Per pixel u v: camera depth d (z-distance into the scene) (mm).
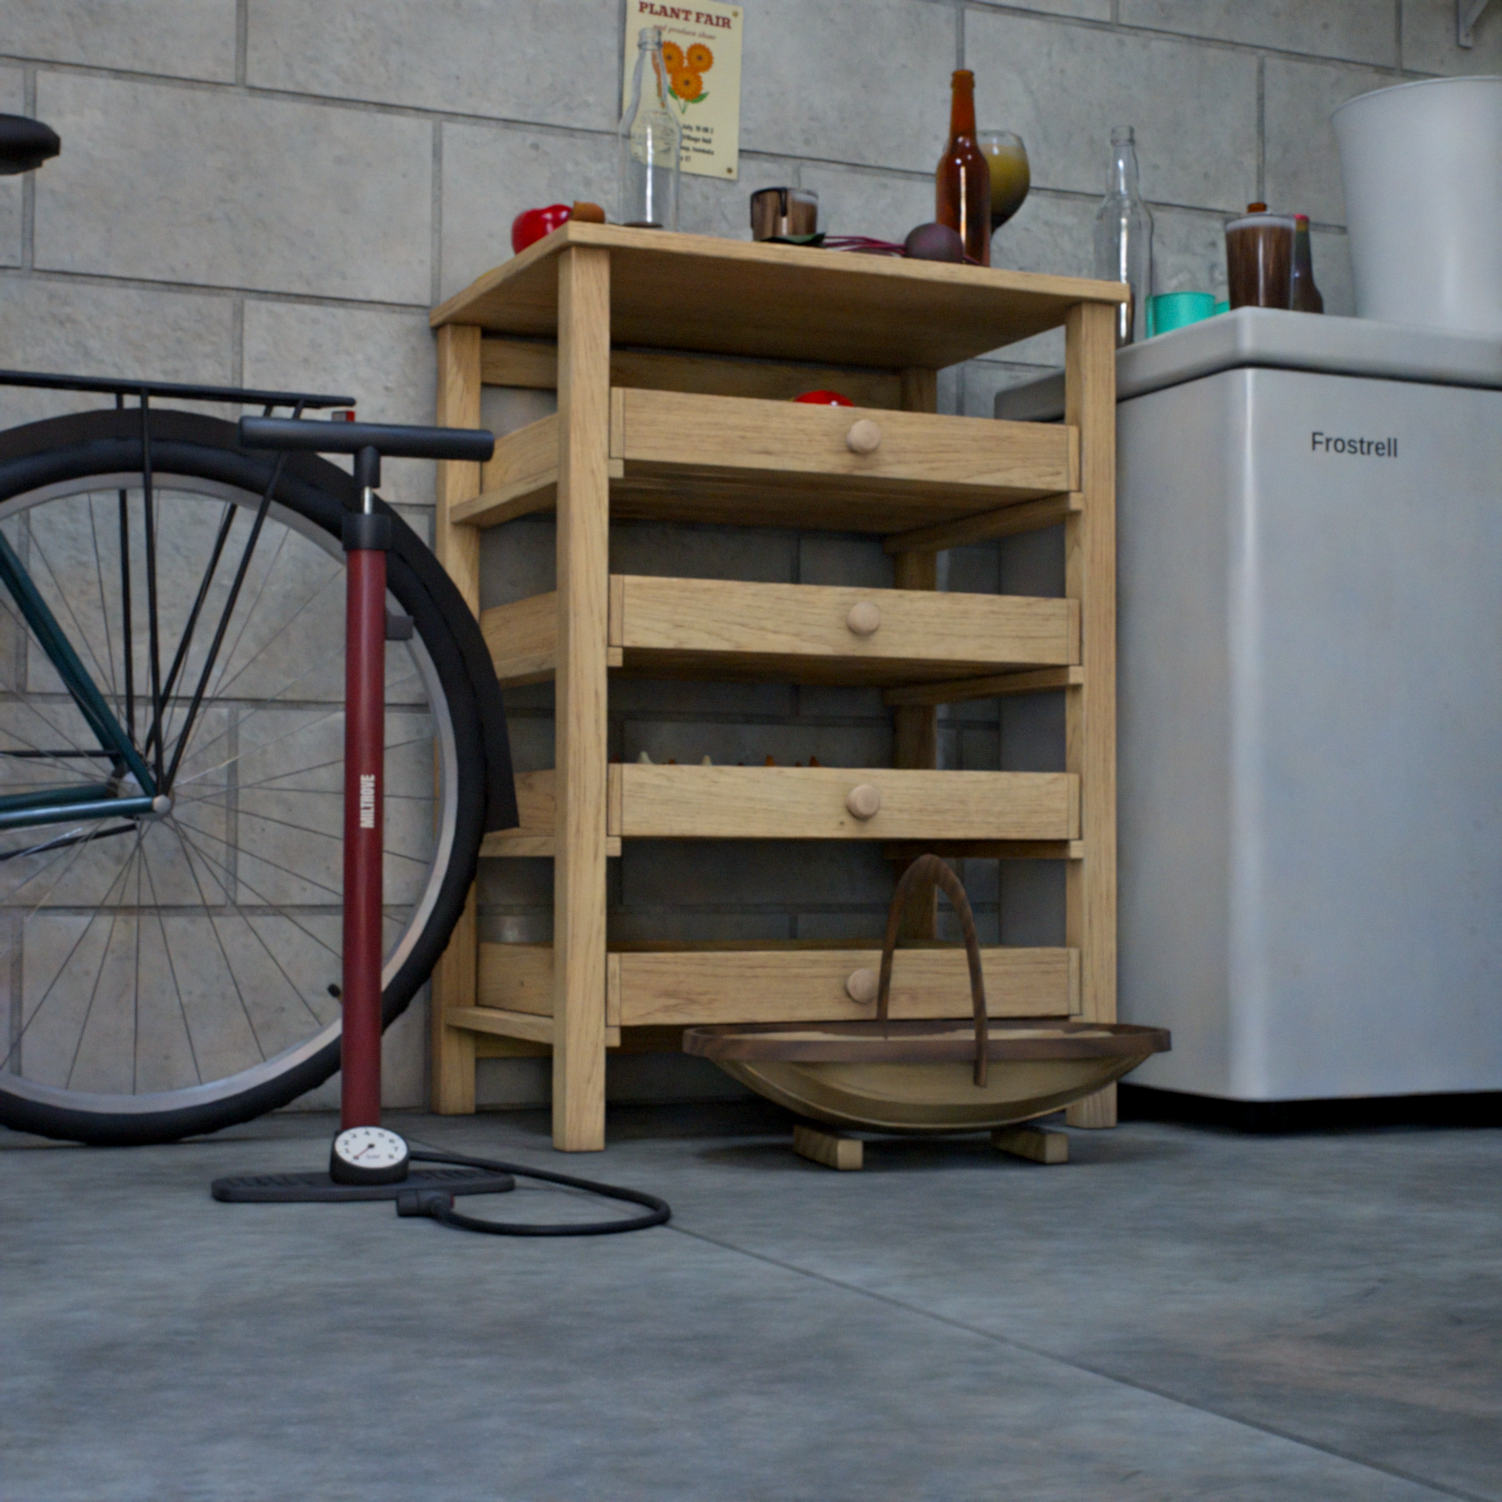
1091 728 2745
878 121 3169
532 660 2616
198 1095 2551
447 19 2945
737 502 2852
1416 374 2724
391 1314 1593
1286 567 2645
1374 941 2673
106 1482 1159
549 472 2581
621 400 2542
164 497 2797
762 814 2588
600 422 2527
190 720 2447
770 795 2593
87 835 2464
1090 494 2755
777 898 3076
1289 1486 1160
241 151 2842
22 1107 2475
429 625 2589
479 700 2635
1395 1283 1730
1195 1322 1579
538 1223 1998
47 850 2518
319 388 2868
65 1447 1228
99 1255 1828
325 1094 2843
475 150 2954
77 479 2442
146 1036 2765
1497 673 2752
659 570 3028
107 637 2493
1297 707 2644
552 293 2737
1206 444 2685
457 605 2616
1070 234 3277
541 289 2718
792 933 3086
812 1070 2320
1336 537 2672
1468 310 2876
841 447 2639
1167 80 3346
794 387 3080
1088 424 2757
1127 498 2822
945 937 3167
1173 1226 1999
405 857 2618
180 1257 1820
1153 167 3332
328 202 2880
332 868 2855
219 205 2830
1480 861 2733
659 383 3009
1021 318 2853
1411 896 2695
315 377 2867
